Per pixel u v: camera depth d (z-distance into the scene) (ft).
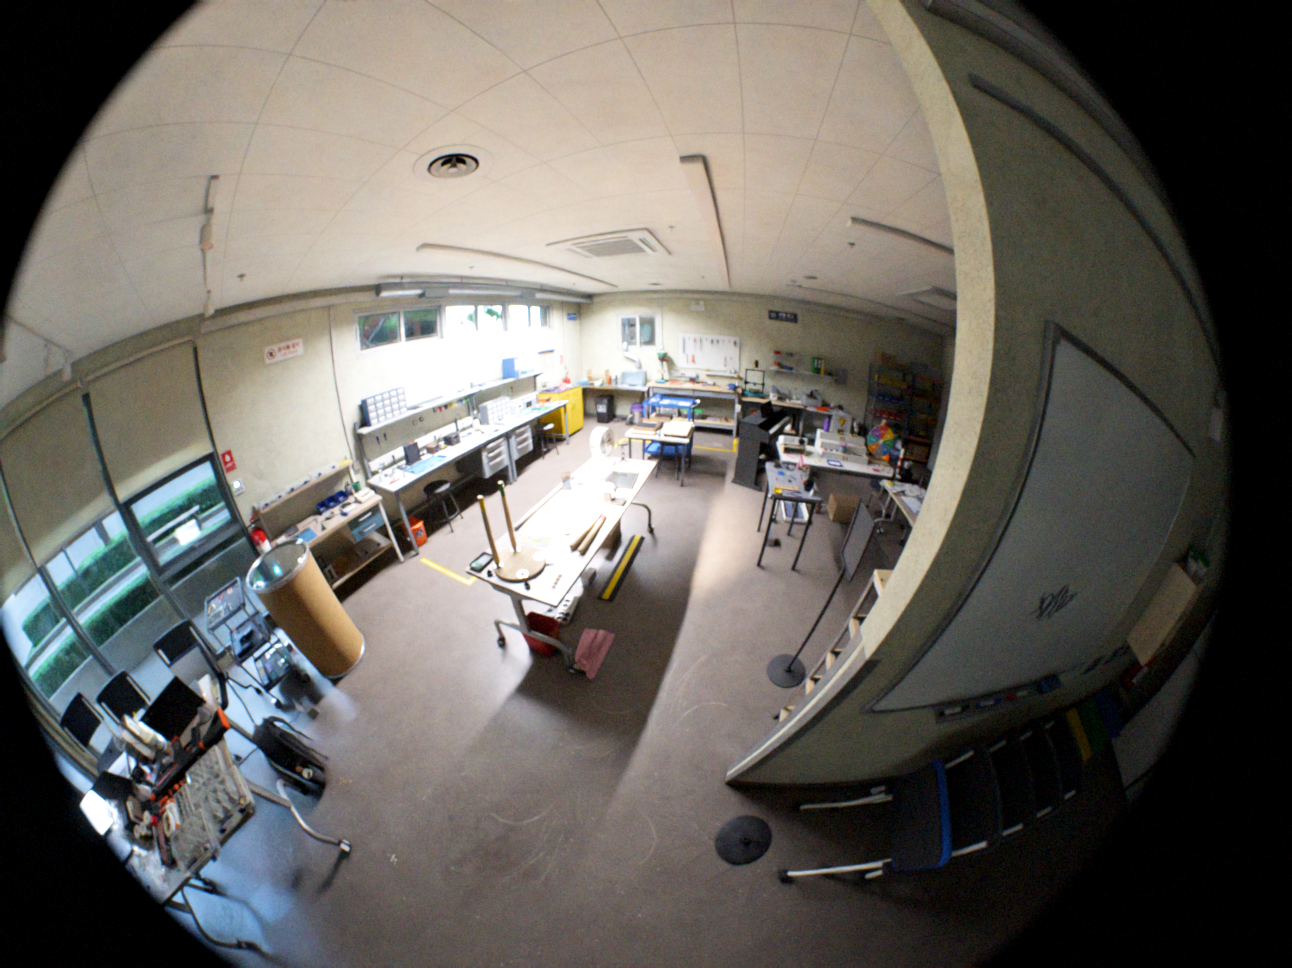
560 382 20.477
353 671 4.626
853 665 1.509
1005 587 0.709
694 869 1.660
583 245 8.061
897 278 5.763
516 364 14.588
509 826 2.403
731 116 1.774
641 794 3.102
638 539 9.920
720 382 19.684
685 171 3.256
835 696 1.579
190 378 2.346
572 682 5.423
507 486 13.745
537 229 6.342
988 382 0.611
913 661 1.163
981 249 0.410
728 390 17.573
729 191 3.954
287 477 5.821
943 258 3.048
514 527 6.487
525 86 1.339
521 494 13.035
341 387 7.327
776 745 2.155
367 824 1.579
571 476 8.693
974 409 0.736
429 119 1.457
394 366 9.216
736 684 5.028
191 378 2.375
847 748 1.823
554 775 3.453
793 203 3.787
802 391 17.664
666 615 7.083
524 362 16.602
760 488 12.391
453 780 3.021
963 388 0.810
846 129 1.274
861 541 3.432
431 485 10.234
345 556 7.559
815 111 1.211
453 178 2.973
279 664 3.478
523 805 2.826
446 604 7.271
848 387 16.140
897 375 14.111
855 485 12.279
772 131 1.859
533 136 2.347
